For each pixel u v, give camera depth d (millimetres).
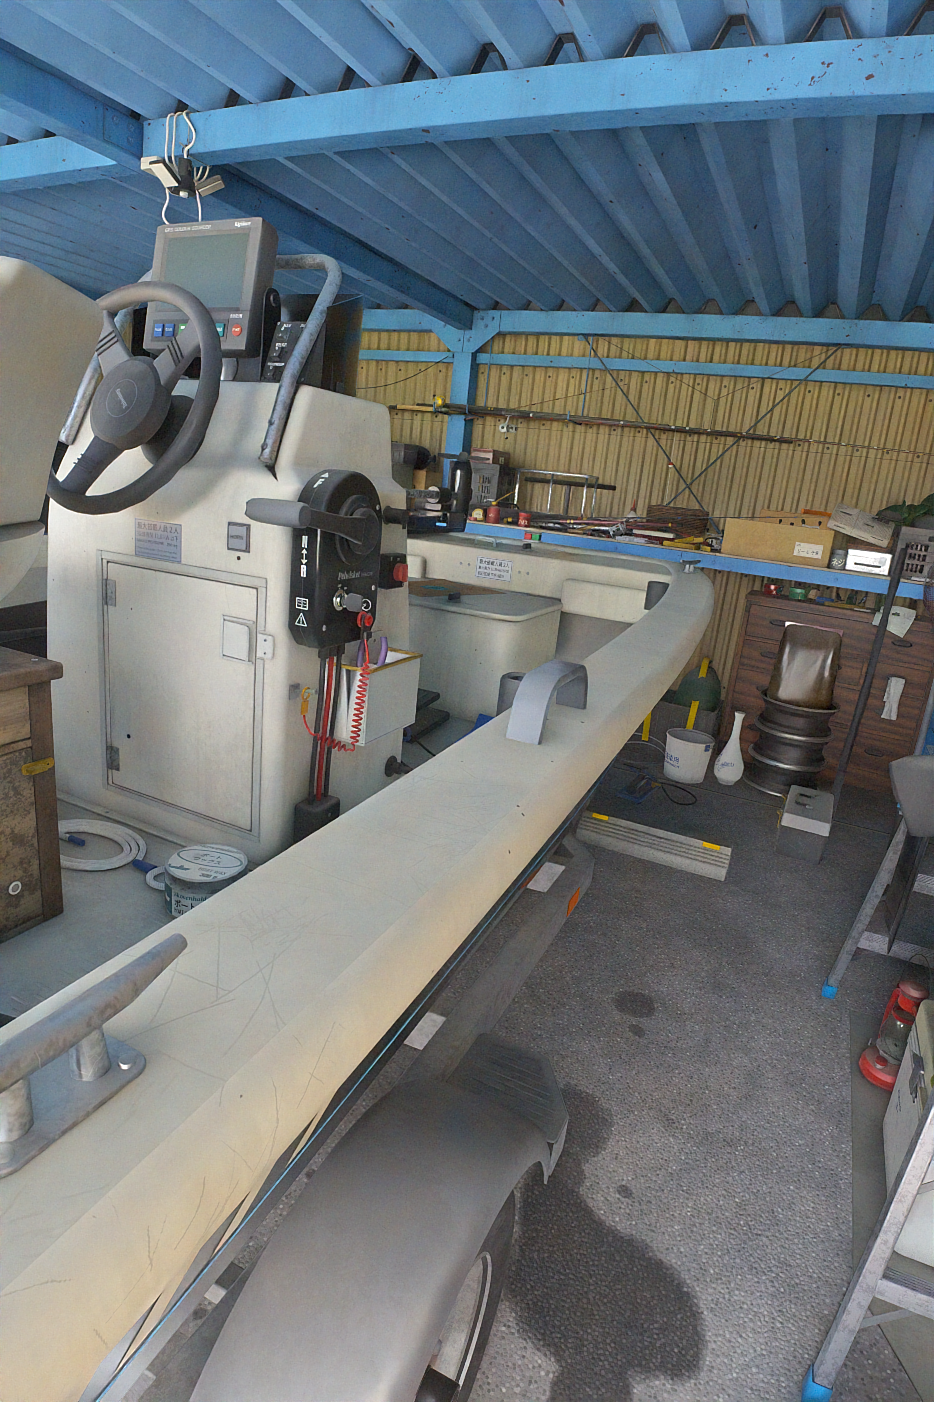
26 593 1755
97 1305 220
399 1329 688
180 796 1307
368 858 478
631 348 4481
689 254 3466
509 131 1994
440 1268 733
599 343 4568
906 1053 1677
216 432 1173
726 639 4604
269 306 1185
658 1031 2016
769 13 1539
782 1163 1623
